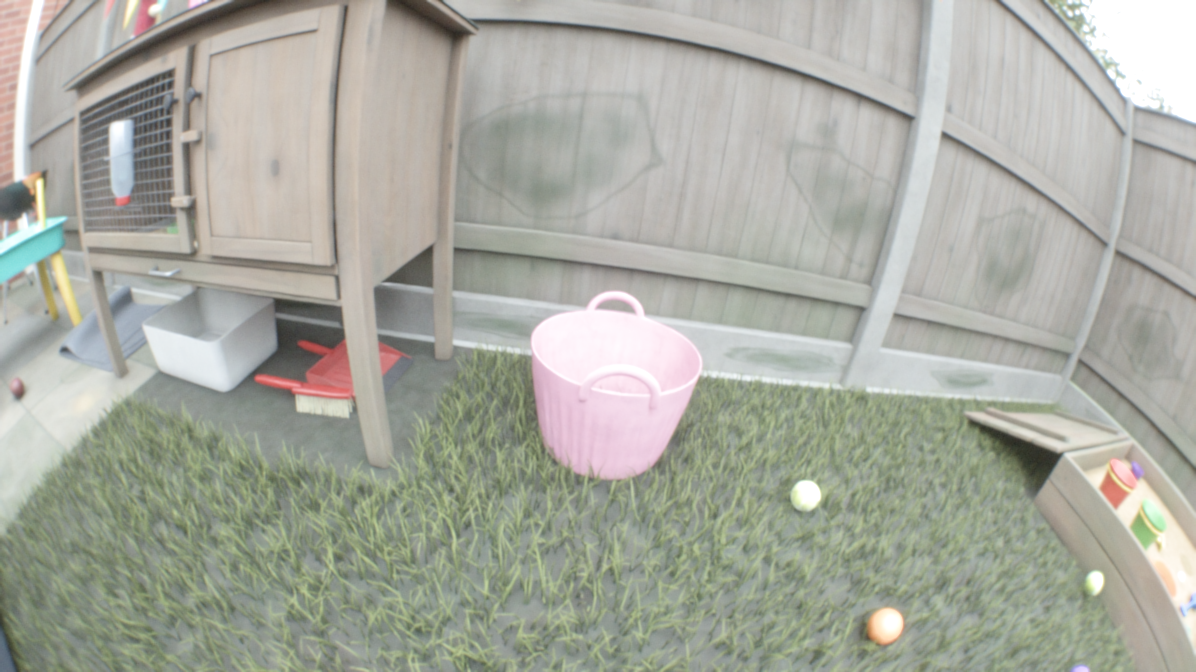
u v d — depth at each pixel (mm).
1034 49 819
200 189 523
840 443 1037
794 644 512
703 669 461
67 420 505
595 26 954
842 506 795
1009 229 1148
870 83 973
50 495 304
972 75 927
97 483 413
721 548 686
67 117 777
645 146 1107
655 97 1050
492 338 1324
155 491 522
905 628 499
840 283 1240
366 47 476
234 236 569
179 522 460
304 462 692
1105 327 1159
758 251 1227
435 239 1040
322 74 468
